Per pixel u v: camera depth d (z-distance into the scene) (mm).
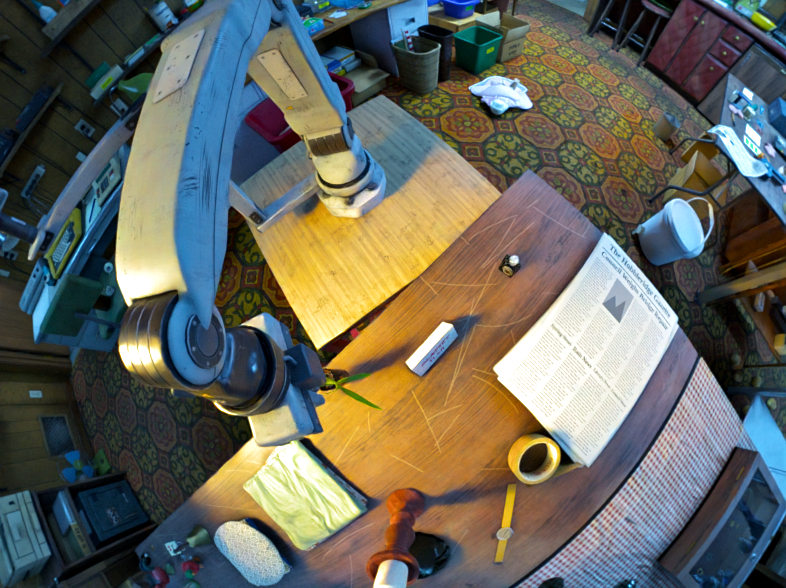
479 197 678
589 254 555
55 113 630
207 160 126
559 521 424
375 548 461
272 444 202
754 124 569
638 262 1228
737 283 786
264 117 1275
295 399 214
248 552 445
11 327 1062
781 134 527
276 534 485
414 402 534
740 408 879
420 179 708
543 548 411
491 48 1469
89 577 538
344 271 673
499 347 538
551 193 599
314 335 646
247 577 424
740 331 993
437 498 480
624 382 457
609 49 1701
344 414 543
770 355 889
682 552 288
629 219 1289
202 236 125
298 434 200
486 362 535
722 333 1026
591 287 514
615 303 498
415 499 474
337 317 649
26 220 771
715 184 789
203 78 112
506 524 440
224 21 115
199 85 111
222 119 135
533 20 1882
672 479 388
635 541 364
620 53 1679
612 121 1464
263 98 1206
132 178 114
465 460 494
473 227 601
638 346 469
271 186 765
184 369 111
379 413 536
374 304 646
